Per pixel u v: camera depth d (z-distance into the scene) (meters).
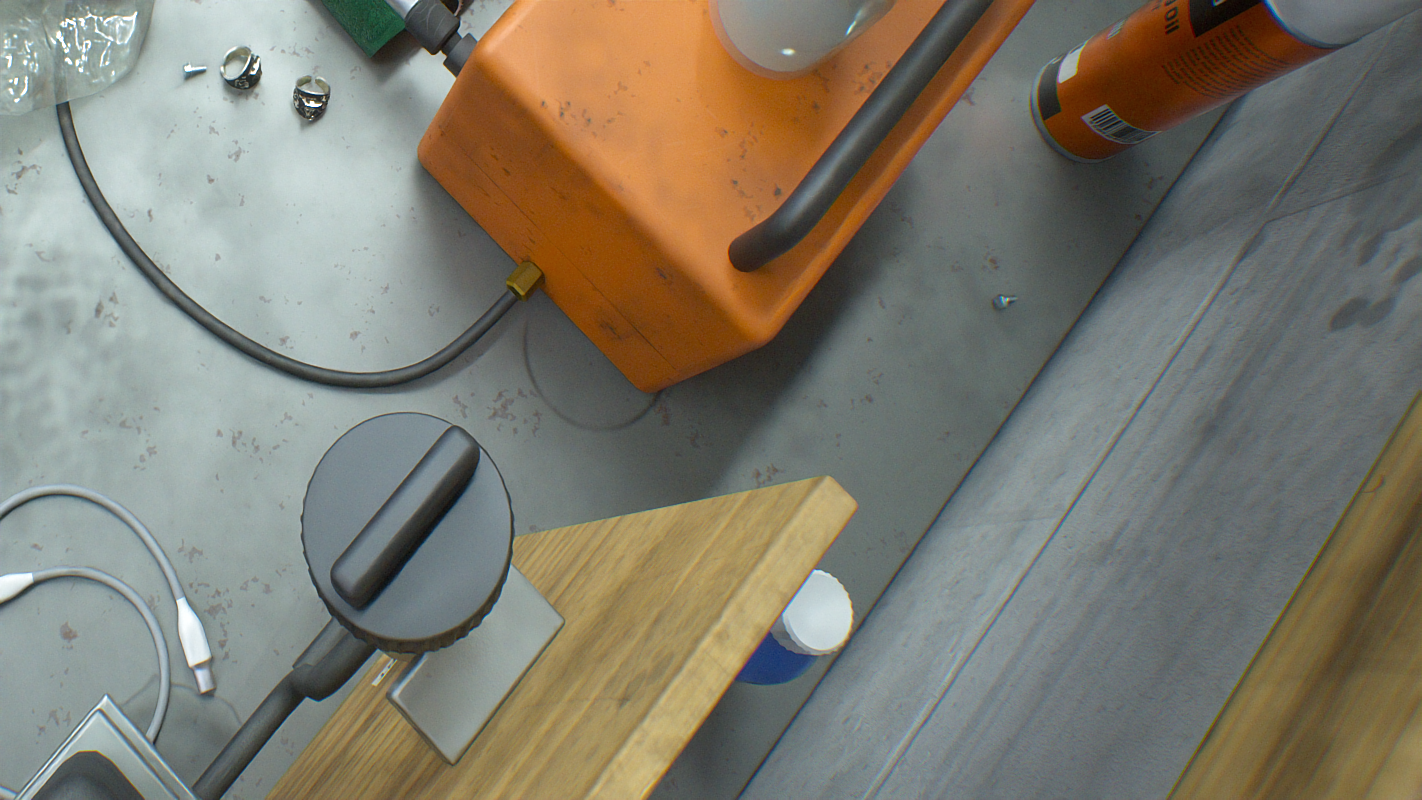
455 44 0.764
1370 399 0.556
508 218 0.753
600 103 0.648
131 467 0.756
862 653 0.768
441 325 0.791
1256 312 0.680
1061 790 0.540
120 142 0.799
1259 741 0.102
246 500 0.758
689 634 0.357
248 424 0.768
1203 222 0.804
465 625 0.384
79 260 0.781
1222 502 0.589
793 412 0.798
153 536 0.749
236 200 0.798
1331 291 0.637
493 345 0.791
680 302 0.661
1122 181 0.853
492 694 0.459
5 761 0.715
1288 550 0.530
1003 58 0.865
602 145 0.644
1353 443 0.545
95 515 0.749
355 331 0.786
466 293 0.797
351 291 0.791
